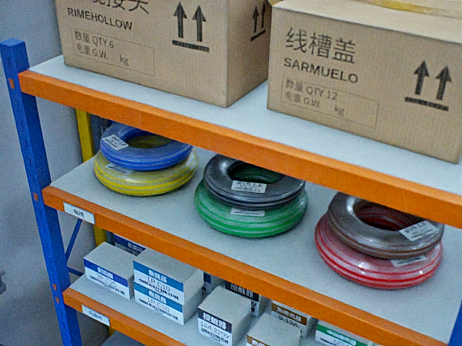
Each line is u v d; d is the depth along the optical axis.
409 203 0.876
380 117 0.959
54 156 2.042
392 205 0.894
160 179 1.330
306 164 0.942
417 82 0.898
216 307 1.399
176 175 1.350
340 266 1.102
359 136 1.001
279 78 1.040
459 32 0.879
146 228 1.259
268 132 1.008
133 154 1.309
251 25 1.077
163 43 1.090
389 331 1.019
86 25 1.172
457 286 1.116
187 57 1.076
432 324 1.032
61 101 1.188
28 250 2.064
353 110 0.984
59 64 1.262
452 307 1.068
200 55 1.060
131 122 1.109
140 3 1.075
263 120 1.047
